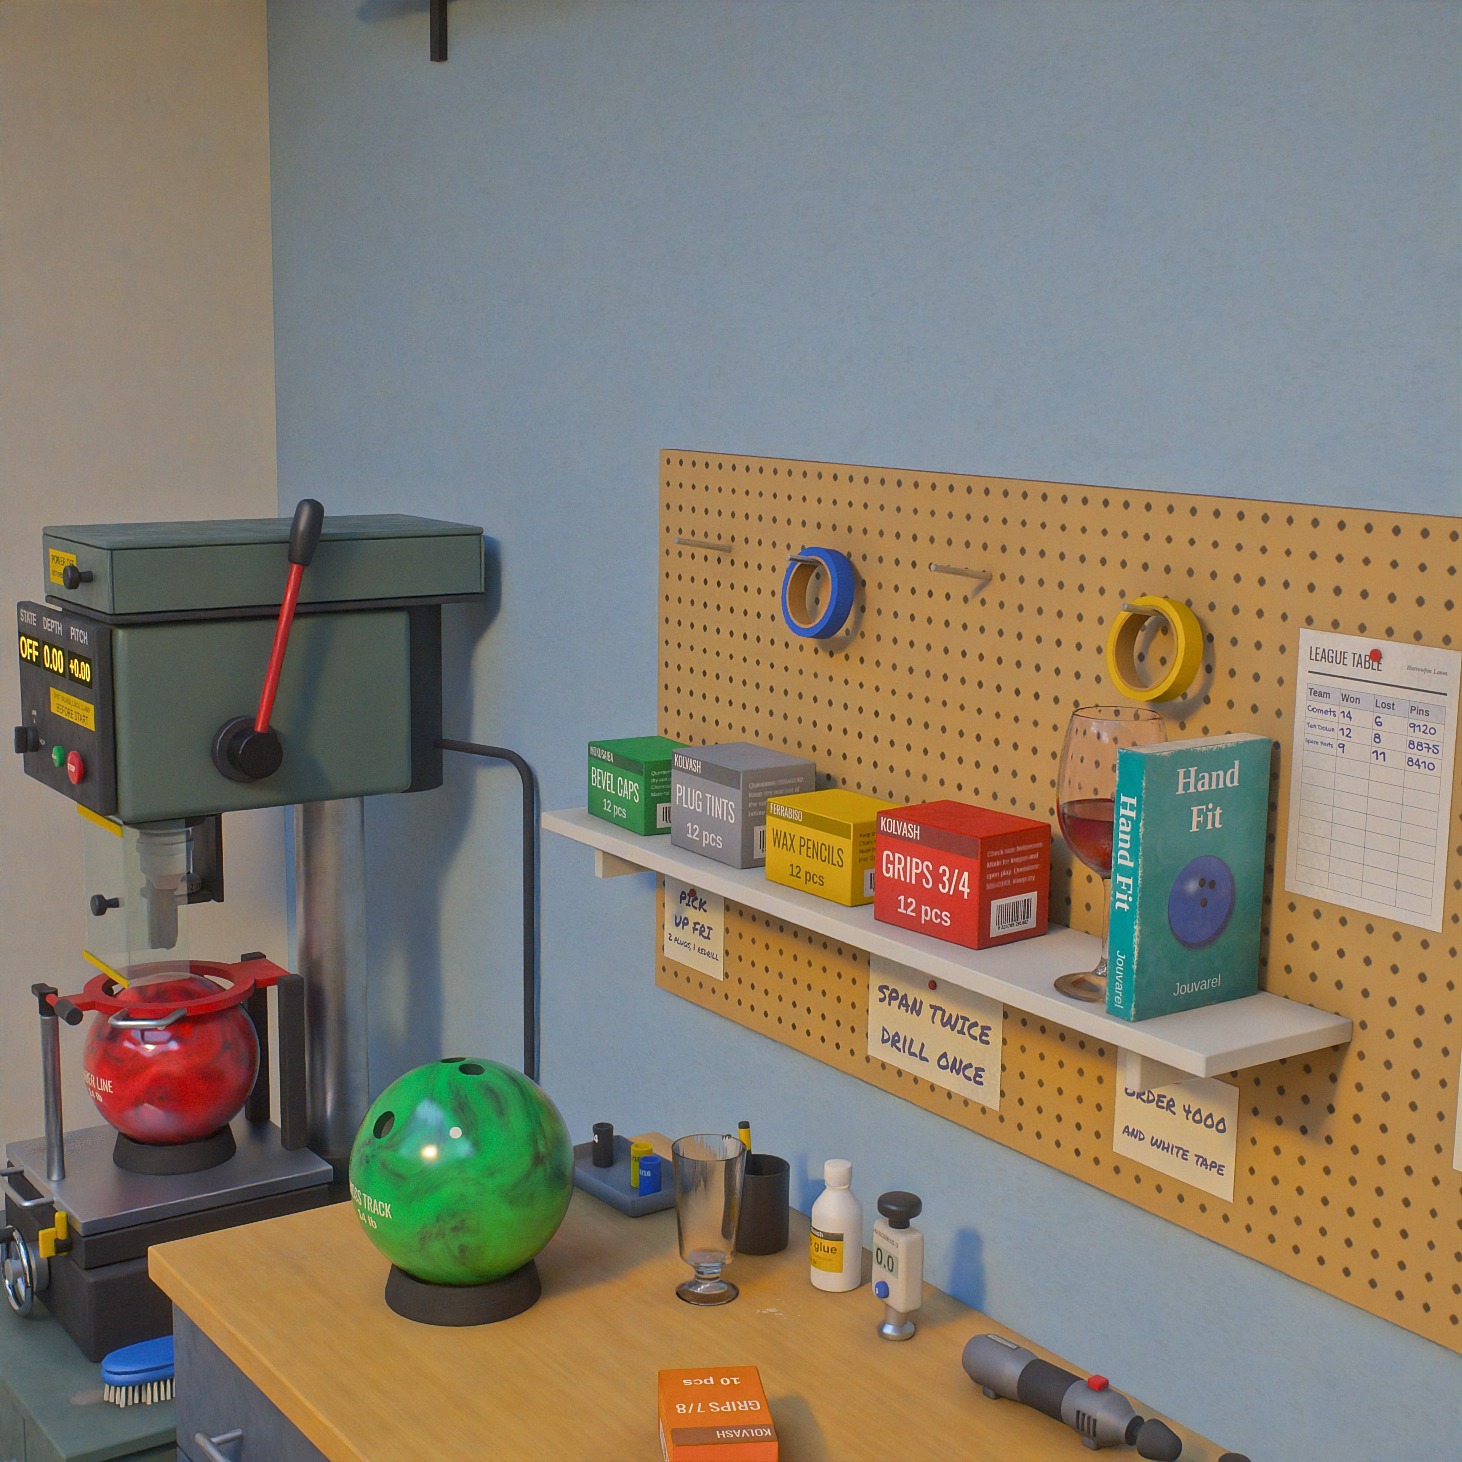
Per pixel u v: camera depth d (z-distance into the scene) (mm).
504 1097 2049
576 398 2602
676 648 2435
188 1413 2232
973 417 2016
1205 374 1777
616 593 2565
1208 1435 1881
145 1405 2472
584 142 2536
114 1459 2402
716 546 2317
